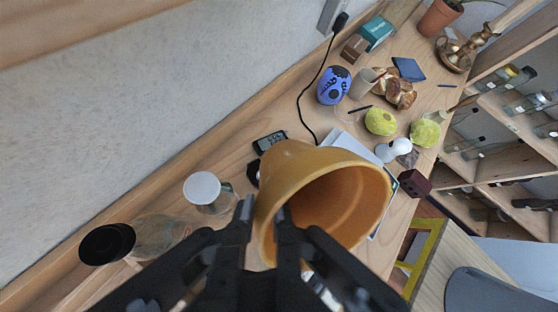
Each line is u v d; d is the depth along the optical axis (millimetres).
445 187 1401
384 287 75
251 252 381
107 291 301
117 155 239
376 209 186
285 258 80
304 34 432
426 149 617
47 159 175
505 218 1391
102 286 300
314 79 590
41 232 228
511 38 823
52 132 163
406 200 524
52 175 189
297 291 67
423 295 439
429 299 439
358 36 659
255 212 146
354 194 206
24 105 136
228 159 436
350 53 643
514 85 1012
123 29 152
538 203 1136
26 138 151
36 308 281
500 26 674
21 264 238
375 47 743
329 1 396
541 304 352
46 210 212
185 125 310
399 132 613
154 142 278
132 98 200
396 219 495
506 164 1134
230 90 346
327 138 478
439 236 517
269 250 162
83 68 149
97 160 220
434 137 565
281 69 467
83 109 169
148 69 192
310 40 487
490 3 880
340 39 644
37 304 283
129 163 266
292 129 511
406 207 516
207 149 398
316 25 451
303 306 60
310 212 239
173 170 343
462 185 1294
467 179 1239
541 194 1318
